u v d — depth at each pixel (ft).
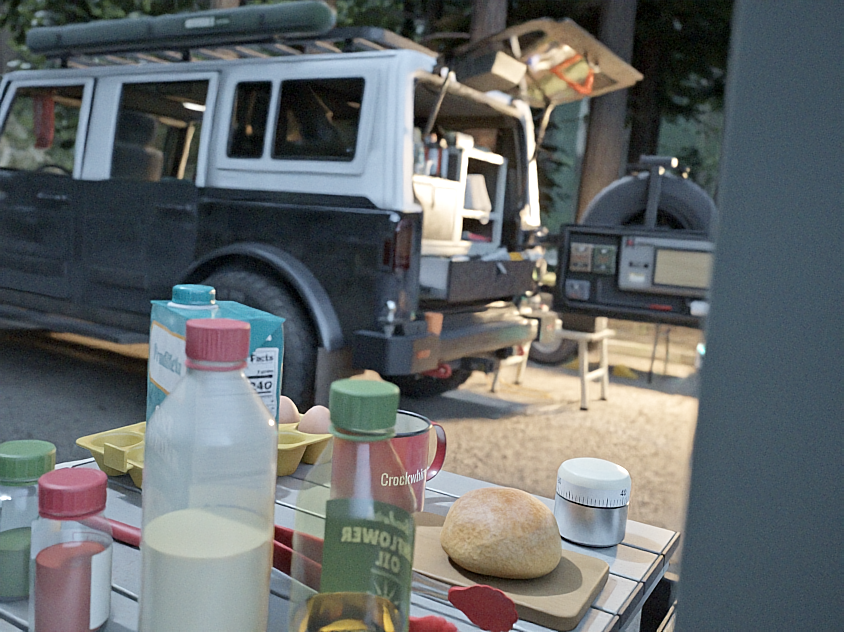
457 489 2.477
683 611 0.758
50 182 13.880
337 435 1.186
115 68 13.493
